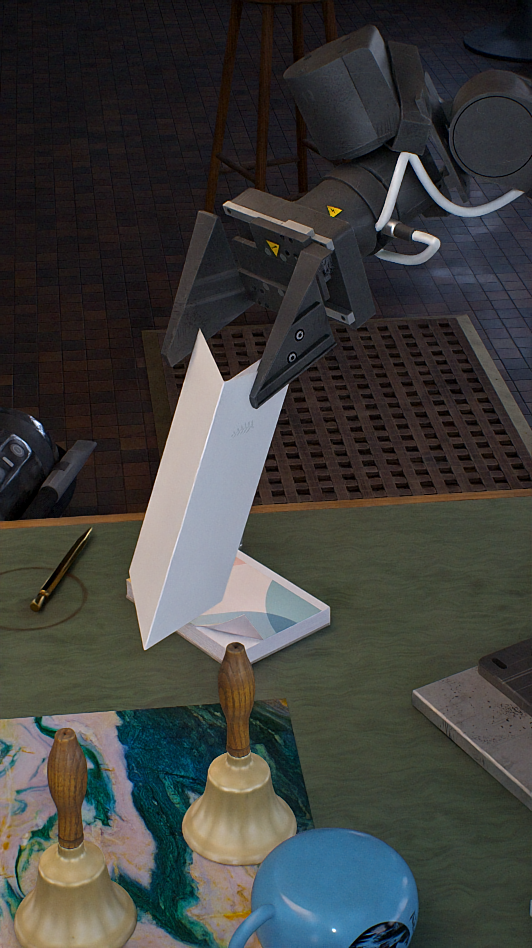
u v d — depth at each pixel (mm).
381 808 1250
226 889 1175
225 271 1121
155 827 1230
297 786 1270
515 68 5987
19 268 4381
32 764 1292
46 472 3086
